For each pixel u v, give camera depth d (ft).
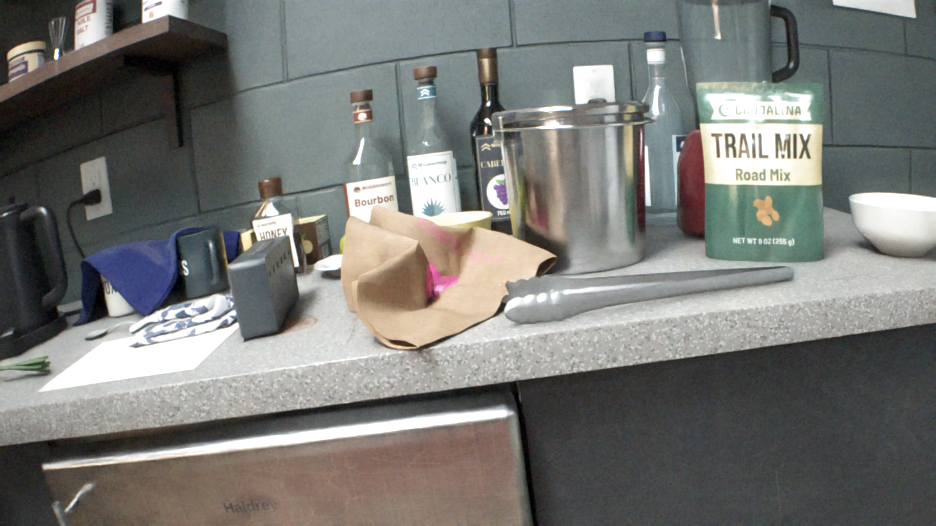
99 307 2.670
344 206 3.474
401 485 1.884
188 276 2.655
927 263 2.323
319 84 3.204
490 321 1.946
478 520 1.972
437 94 3.367
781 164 2.287
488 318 1.976
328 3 3.046
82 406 1.585
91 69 2.297
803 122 2.242
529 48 3.373
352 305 2.161
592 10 3.356
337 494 1.855
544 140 2.230
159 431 1.876
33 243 2.287
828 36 3.633
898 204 2.675
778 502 2.340
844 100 3.799
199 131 3.123
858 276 2.175
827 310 1.957
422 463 1.873
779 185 2.310
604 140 2.242
